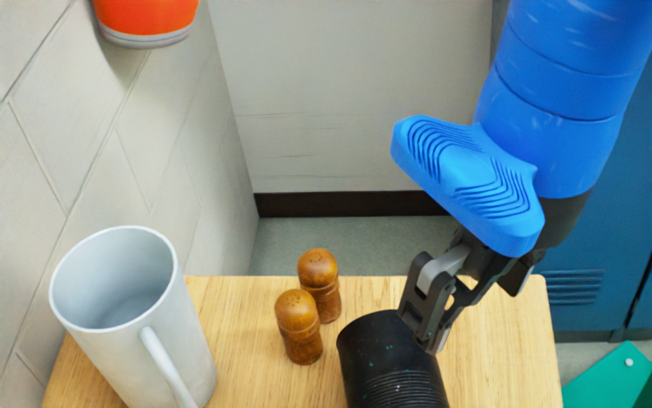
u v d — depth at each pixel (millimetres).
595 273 1323
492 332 757
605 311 1420
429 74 1558
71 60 860
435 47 1503
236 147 1717
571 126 298
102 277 683
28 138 757
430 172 319
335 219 1926
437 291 367
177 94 1279
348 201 1880
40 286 780
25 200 751
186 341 646
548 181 321
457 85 1573
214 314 817
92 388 756
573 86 283
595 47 266
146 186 1125
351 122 1683
